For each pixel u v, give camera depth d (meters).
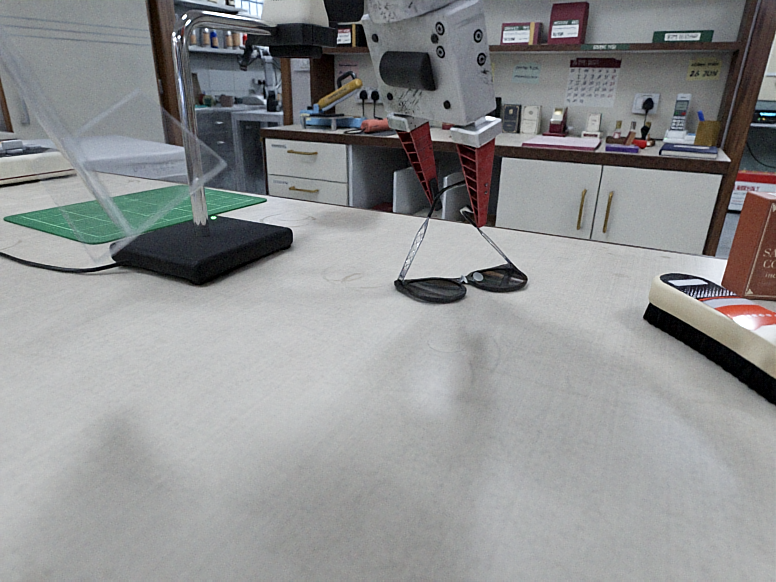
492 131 0.371
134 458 0.266
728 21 1.886
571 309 0.453
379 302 0.460
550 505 0.241
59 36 2.670
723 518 0.236
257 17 4.816
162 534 0.222
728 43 1.747
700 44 1.782
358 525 0.229
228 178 4.035
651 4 1.975
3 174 0.891
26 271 0.517
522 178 1.825
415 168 0.462
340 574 0.206
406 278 0.517
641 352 0.382
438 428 0.294
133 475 0.255
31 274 0.509
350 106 2.703
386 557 0.214
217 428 0.290
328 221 0.720
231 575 0.205
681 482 0.257
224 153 3.949
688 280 0.418
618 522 0.233
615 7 2.030
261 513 0.234
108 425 0.291
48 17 2.610
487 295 0.479
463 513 0.236
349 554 0.215
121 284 0.489
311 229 0.680
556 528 0.229
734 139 2.003
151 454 0.269
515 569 0.209
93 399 0.314
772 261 0.465
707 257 0.598
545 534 0.226
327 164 2.181
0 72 2.485
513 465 0.266
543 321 0.429
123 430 0.287
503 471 0.262
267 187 2.390
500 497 0.246
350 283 0.502
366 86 2.625
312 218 0.734
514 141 1.951
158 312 0.432
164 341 0.385
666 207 1.645
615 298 0.478
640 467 0.267
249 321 0.419
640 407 0.316
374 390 0.329
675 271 0.550
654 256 0.597
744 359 0.344
